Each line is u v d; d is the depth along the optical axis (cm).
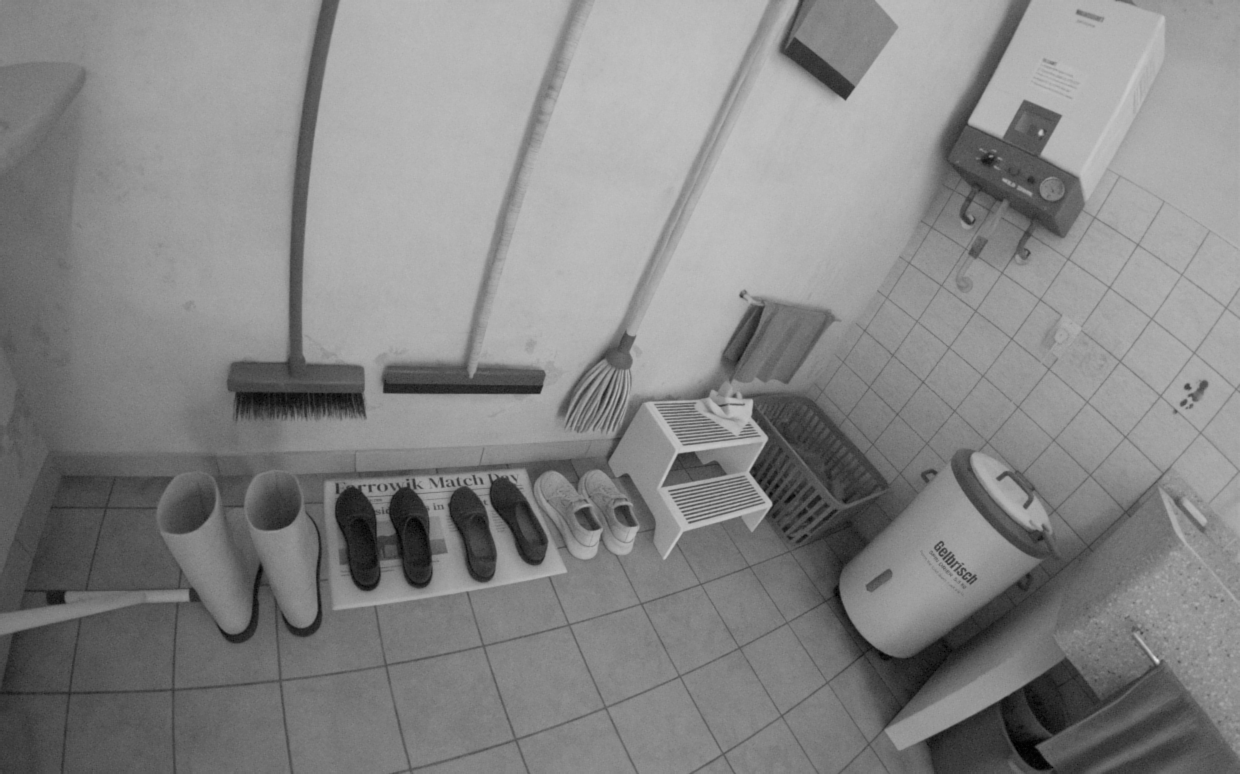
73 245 44.5
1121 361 94.6
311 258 69.7
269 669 61.5
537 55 66.3
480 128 70.3
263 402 77.8
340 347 83.0
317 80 50.0
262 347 74.2
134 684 45.8
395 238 75.5
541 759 70.6
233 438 81.6
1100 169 90.6
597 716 81.5
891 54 94.2
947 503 102.5
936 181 135.2
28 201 36.5
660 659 97.4
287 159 58.0
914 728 91.5
